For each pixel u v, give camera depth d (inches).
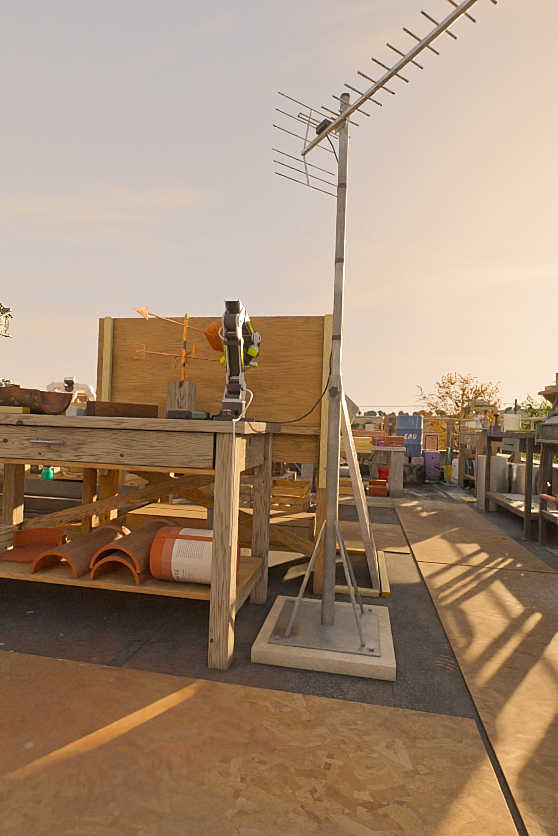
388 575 98.67
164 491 87.02
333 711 50.23
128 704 50.19
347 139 68.77
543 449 125.67
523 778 41.44
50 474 126.09
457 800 38.71
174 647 63.92
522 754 44.54
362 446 155.52
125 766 41.20
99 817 35.84
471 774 41.70
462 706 52.58
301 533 90.47
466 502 203.38
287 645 61.76
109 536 77.93
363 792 39.21
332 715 49.53
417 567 105.14
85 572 68.38
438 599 84.68
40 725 46.27
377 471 291.88
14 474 89.99
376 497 207.36
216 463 59.26
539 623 75.52
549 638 70.10
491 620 76.05
